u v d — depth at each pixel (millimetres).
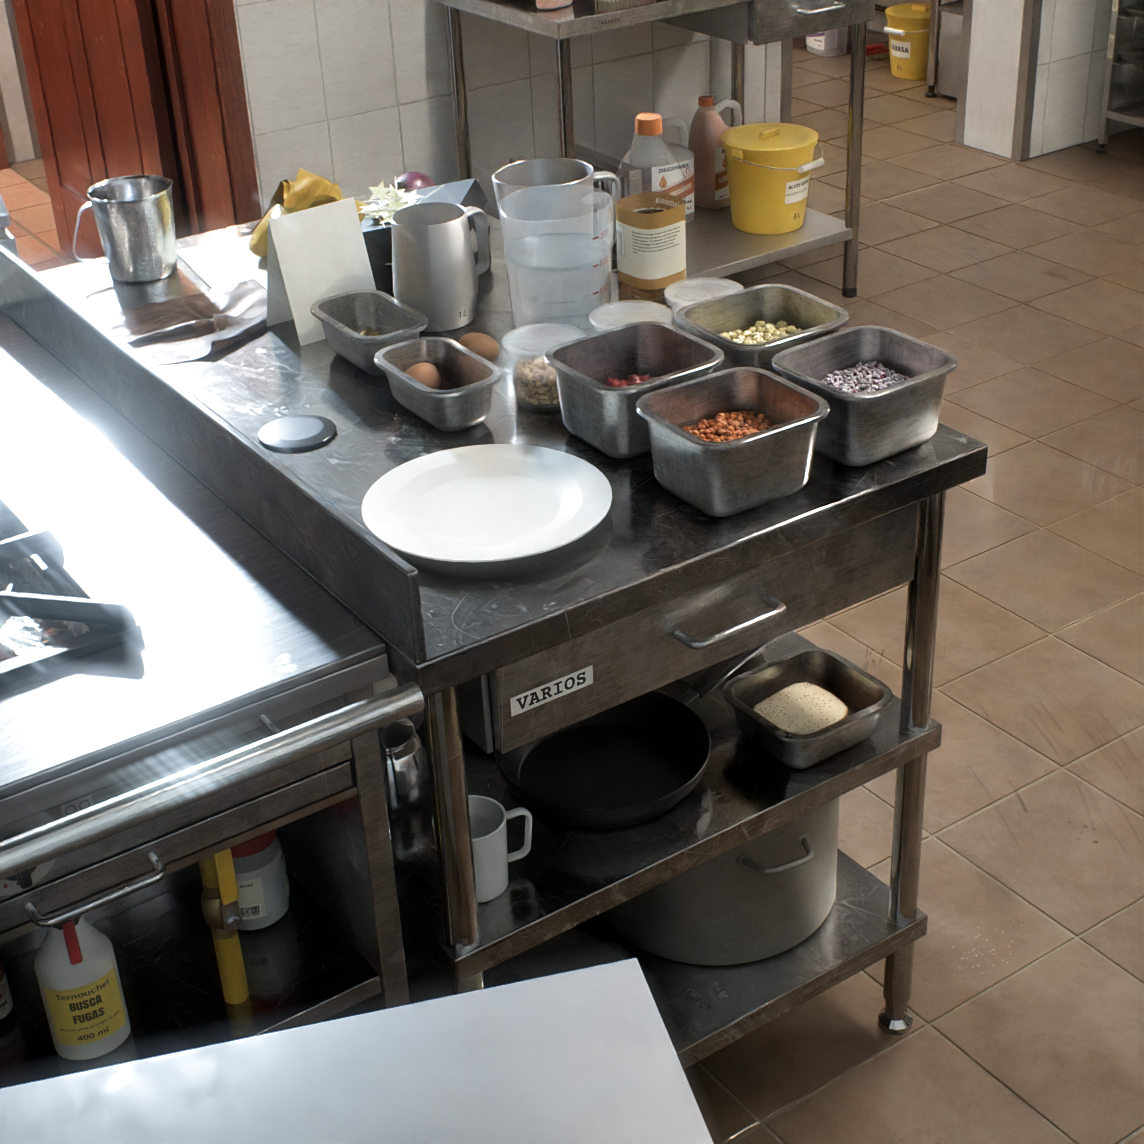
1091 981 2527
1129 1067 2382
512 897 1960
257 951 1960
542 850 2029
